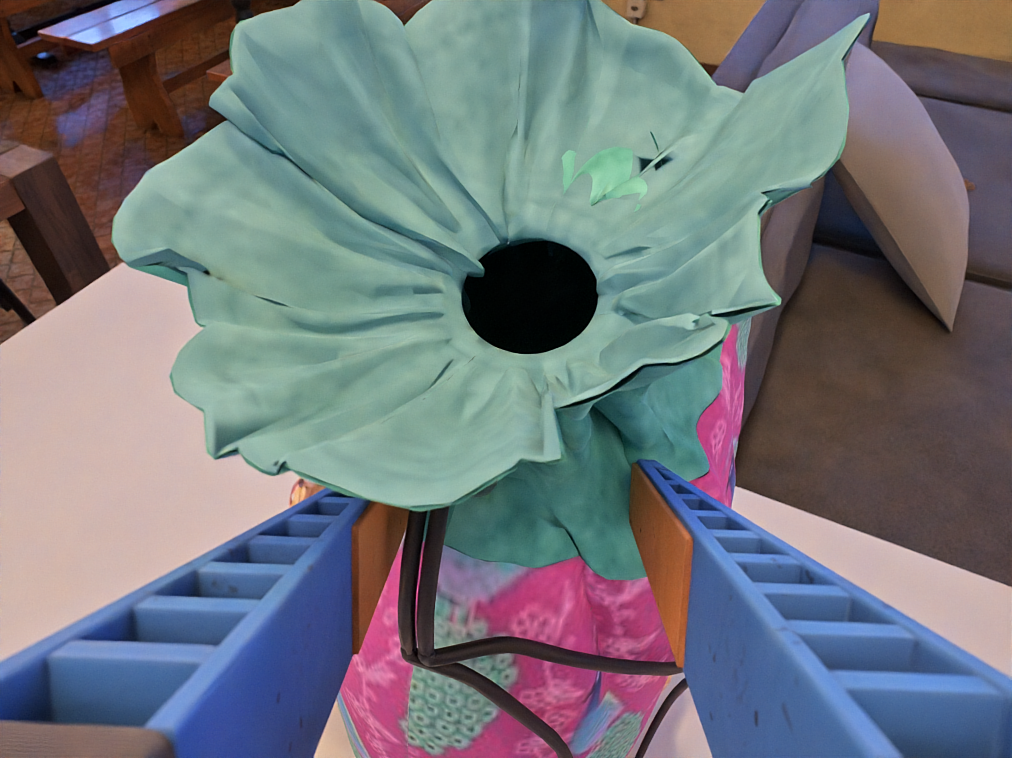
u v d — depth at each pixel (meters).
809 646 0.067
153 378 0.909
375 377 0.107
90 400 0.881
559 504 0.144
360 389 0.104
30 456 0.818
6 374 0.914
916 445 1.202
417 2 2.740
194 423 0.854
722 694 0.081
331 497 0.109
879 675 0.059
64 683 0.059
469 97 0.133
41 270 1.336
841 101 0.103
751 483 1.156
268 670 0.066
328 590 0.087
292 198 0.116
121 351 0.945
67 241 1.291
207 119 3.025
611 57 0.144
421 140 0.132
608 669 0.154
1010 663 0.648
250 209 0.109
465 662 0.155
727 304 0.094
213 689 0.054
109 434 0.842
